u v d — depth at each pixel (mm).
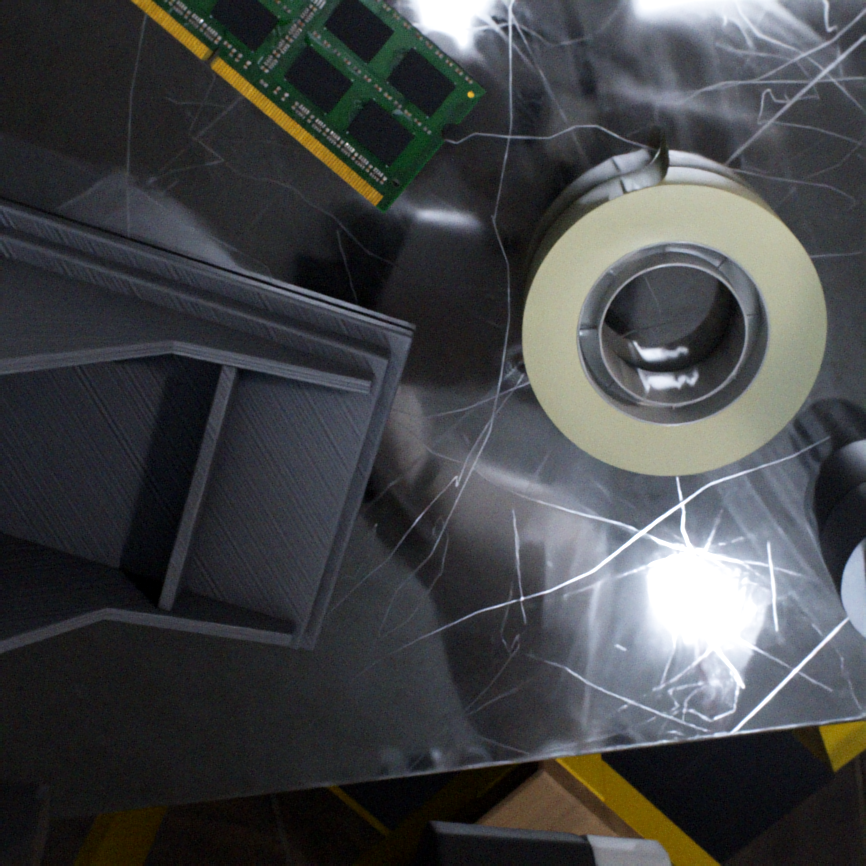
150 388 269
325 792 1389
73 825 1423
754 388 254
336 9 251
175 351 250
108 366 268
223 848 1421
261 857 1422
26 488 279
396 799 1088
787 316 249
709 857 542
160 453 274
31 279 254
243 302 269
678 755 1057
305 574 281
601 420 258
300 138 261
